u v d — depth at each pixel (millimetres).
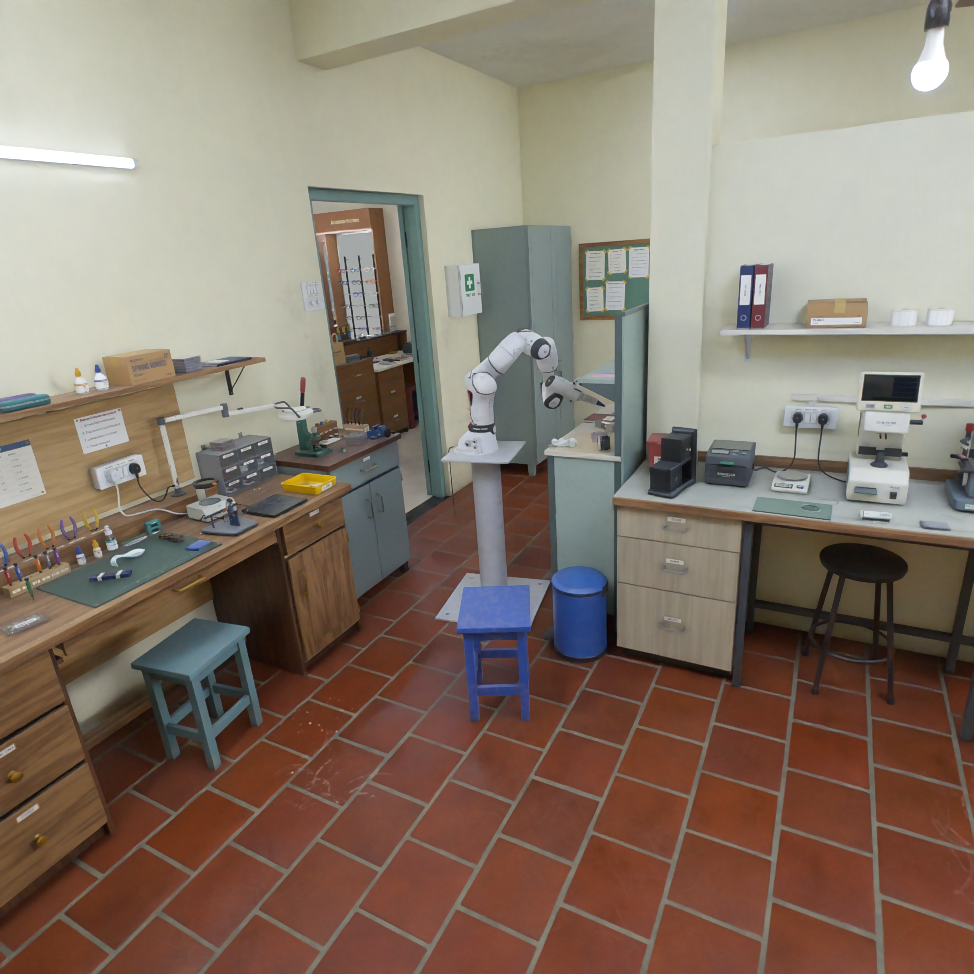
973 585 2598
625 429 2754
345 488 2963
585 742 2419
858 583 2807
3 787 1827
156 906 1906
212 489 2850
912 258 2342
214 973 1712
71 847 2022
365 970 1693
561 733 2472
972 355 2353
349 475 3238
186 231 2772
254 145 3039
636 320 2731
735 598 2524
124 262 2547
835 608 2477
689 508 2464
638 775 2251
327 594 2977
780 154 2427
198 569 2294
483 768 2331
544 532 4243
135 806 2274
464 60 4440
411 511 4758
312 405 3560
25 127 2196
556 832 2054
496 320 5007
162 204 2663
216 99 2835
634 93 4895
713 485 2649
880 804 2070
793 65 4385
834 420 2600
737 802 2115
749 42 4458
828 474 2678
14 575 2174
